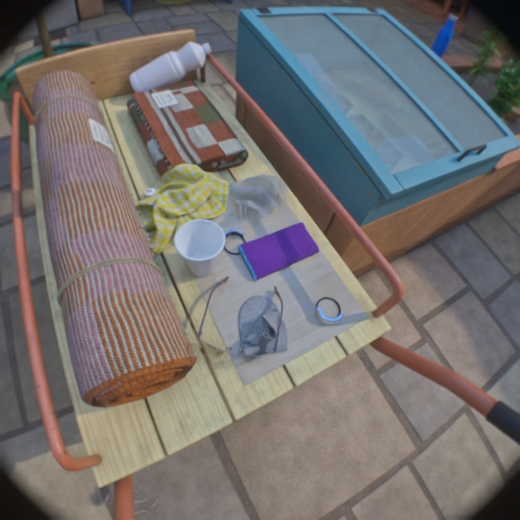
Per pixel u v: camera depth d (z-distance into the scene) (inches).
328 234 34.64
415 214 35.45
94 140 21.42
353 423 36.72
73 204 17.38
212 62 31.61
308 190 34.99
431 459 34.90
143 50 31.03
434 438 36.47
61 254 16.21
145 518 28.98
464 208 47.79
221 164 27.86
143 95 30.75
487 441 36.46
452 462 34.78
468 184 36.73
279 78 31.43
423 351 42.63
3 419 31.80
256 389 19.01
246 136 32.04
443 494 32.58
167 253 23.51
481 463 34.71
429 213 38.47
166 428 17.25
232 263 23.62
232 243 24.62
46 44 38.21
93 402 14.35
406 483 33.25
